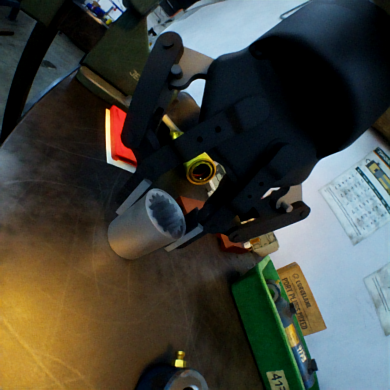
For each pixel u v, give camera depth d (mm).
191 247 167
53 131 89
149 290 90
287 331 175
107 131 153
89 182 100
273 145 61
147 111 59
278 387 80
